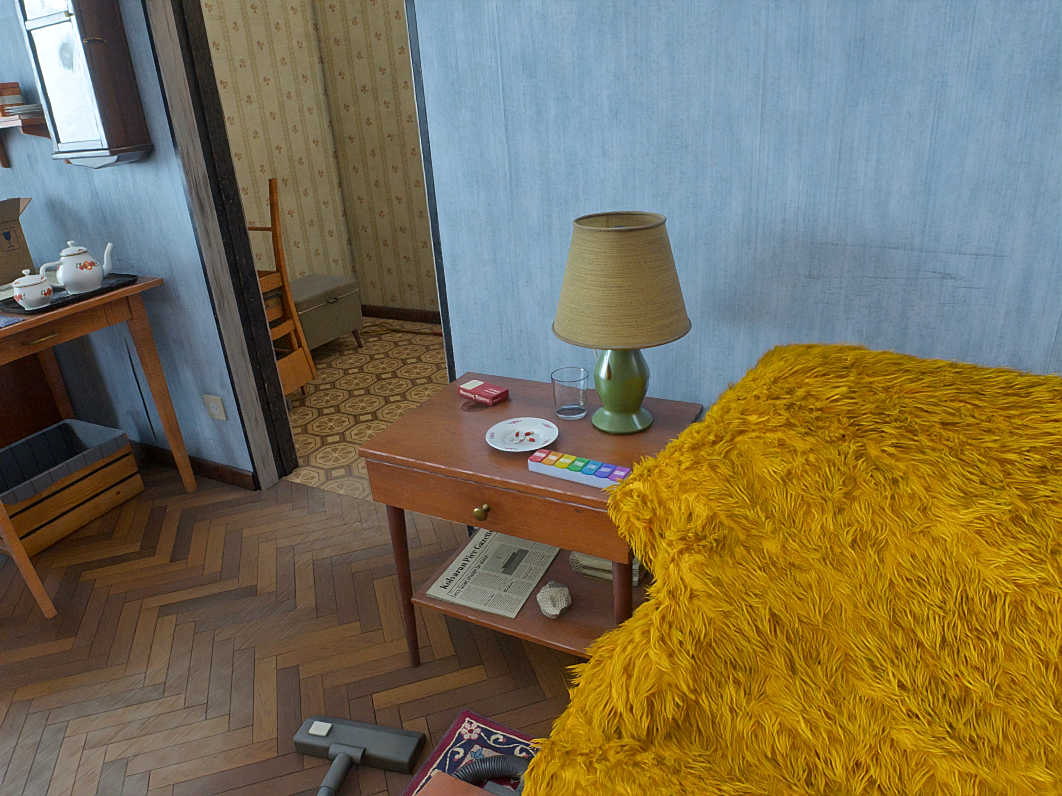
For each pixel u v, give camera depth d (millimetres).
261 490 2446
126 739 1502
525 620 1492
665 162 1388
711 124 1321
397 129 3630
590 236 1232
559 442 1383
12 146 2340
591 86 1393
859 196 1255
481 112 1521
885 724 800
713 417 1047
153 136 2004
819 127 1240
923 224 1225
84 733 1519
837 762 815
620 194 1455
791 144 1272
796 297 1377
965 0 1069
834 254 1314
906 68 1143
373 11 3423
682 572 906
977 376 1010
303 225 3739
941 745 775
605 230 1211
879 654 814
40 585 1862
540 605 1490
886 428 913
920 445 886
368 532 2180
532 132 1487
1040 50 1050
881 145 1206
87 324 2053
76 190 2268
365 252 4047
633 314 1235
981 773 737
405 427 1486
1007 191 1147
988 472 824
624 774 884
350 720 1497
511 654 1680
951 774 759
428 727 1501
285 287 2951
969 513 798
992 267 1201
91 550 2171
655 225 1222
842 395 998
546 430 1396
